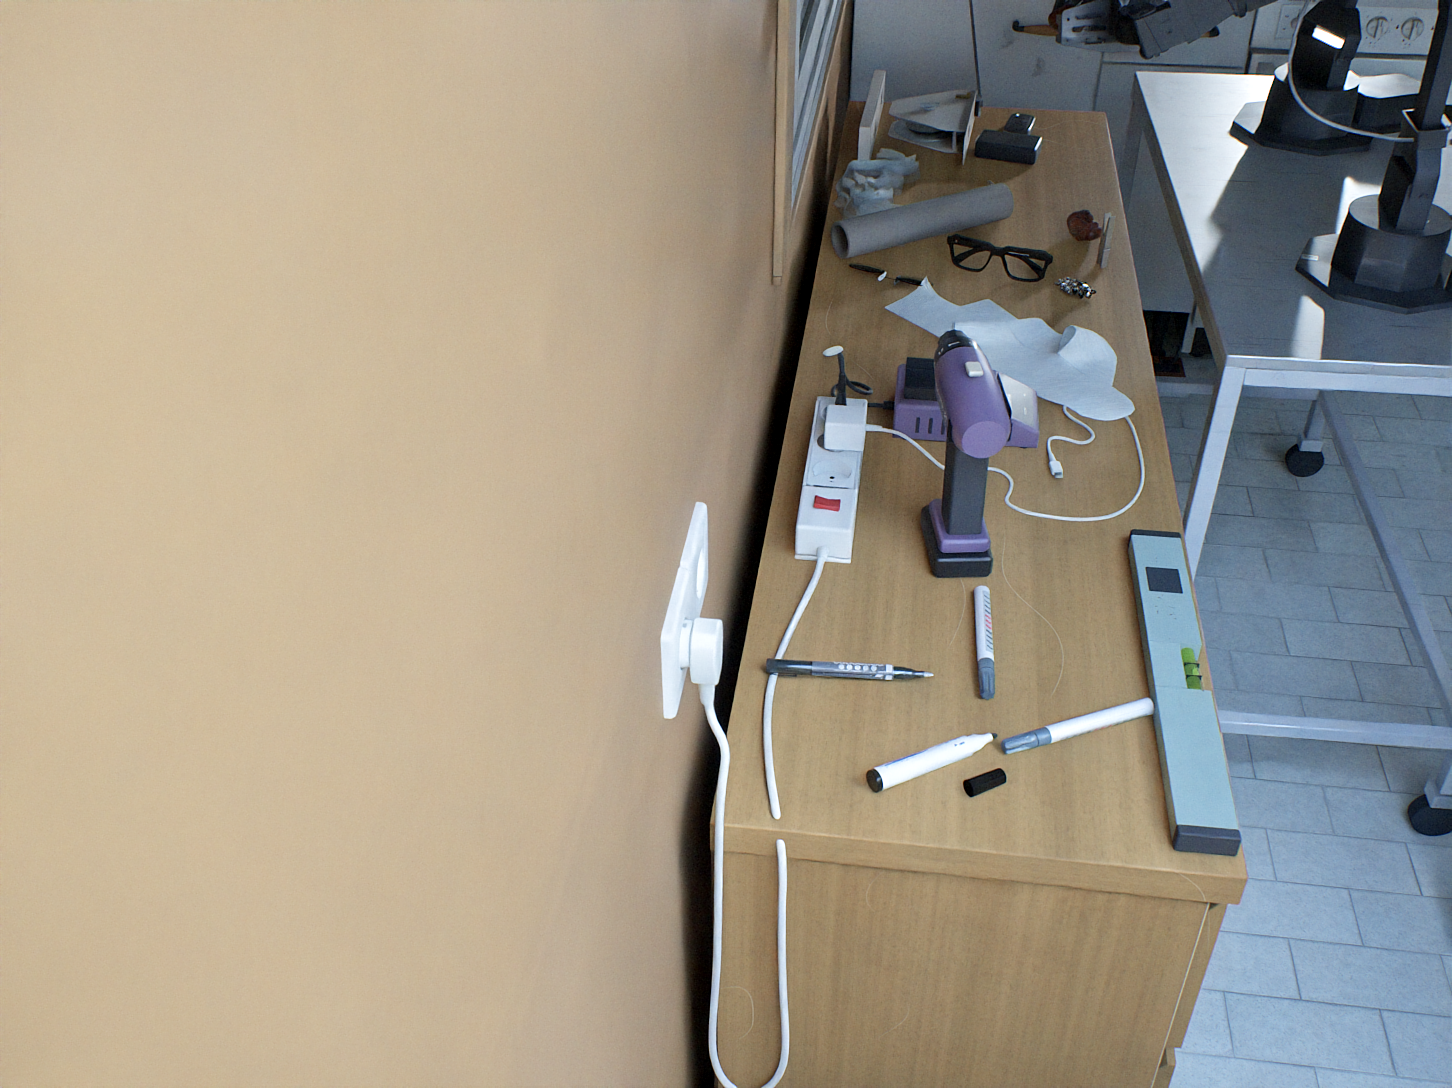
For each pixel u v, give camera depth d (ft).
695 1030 4.856
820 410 5.192
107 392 0.934
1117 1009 4.095
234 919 1.189
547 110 1.972
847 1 8.798
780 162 5.108
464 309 1.674
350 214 1.313
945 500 4.597
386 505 1.468
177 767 1.070
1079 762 4.003
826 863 3.887
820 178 7.651
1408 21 8.821
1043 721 4.131
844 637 4.421
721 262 3.918
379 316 1.406
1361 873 6.839
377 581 1.460
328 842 1.384
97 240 0.909
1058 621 4.478
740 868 3.948
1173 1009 4.061
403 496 1.517
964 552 4.611
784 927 4.019
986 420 4.209
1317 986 6.343
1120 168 8.307
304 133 1.201
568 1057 2.670
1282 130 7.225
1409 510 9.134
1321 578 8.596
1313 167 6.980
